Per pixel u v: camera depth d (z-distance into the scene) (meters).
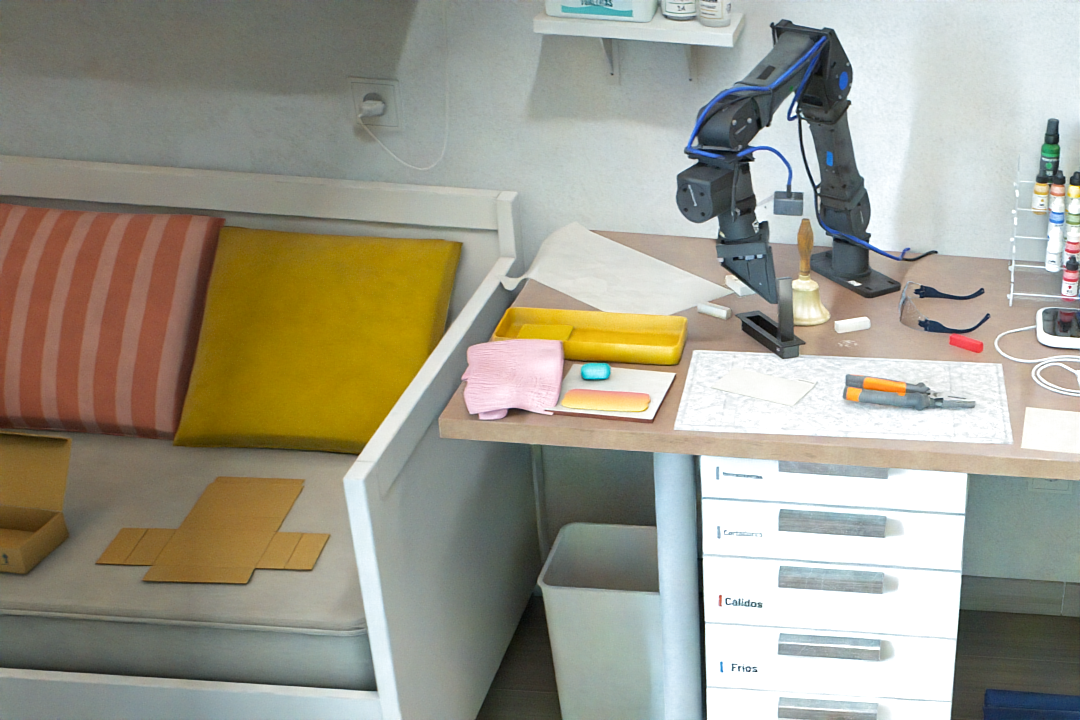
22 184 2.739
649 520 3.143
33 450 2.390
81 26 2.643
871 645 2.524
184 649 2.308
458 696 2.623
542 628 3.076
